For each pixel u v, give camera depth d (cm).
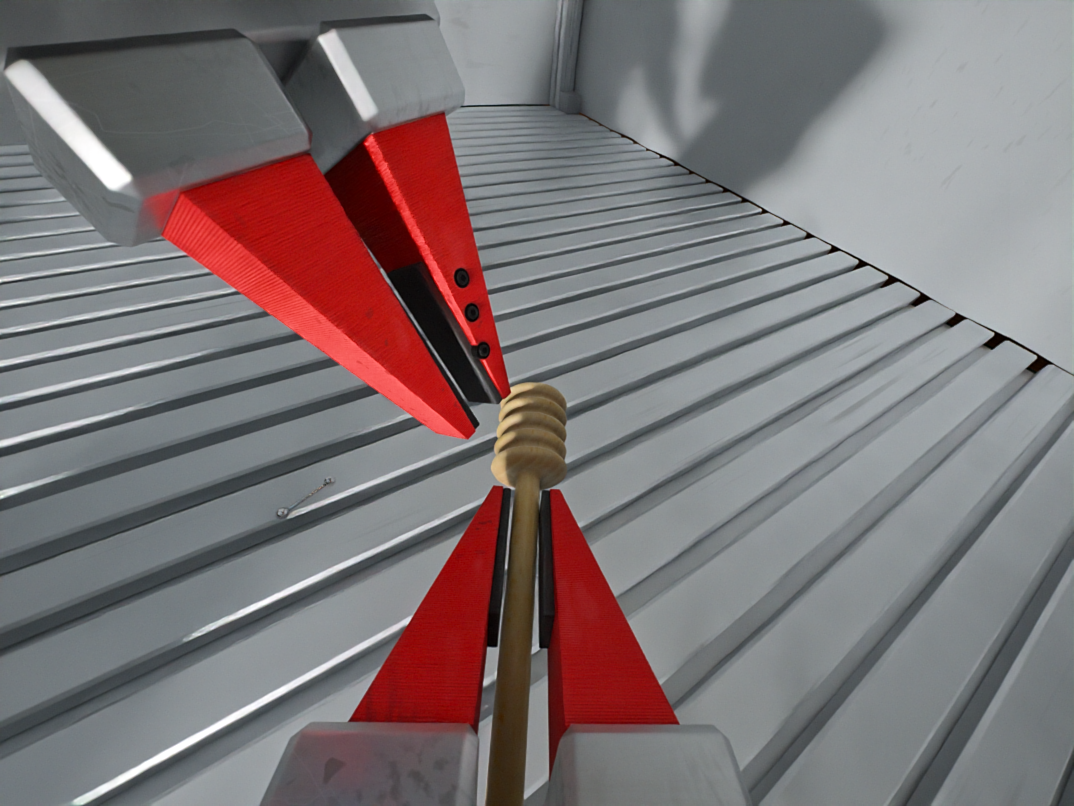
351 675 13.5
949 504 19.6
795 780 12.0
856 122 35.1
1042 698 14.1
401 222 6.2
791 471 20.0
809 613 15.3
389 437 18.8
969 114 29.3
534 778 11.4
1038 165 27.2
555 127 59.4
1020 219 28.5
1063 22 24.6
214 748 11.9
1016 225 28.8
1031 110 26.8
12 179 31.7
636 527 17.0
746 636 15.6
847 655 15.5
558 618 6.1
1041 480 21.3
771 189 43.6
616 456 19.5
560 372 24.3
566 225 36.4
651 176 48.5
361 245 5.4
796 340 27.8
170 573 14.5
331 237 5.1
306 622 13.4
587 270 32.3
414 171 5.9
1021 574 17.4
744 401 23.1
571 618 6.1
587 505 17.5
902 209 34.5
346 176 6.2
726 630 15.7
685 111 49.9
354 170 6.0
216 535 15.0
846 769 12.3
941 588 16.7
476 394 8.3
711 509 18.0
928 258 34.1
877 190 35.5
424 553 15.4
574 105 64.4
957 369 29.6
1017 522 19.3
